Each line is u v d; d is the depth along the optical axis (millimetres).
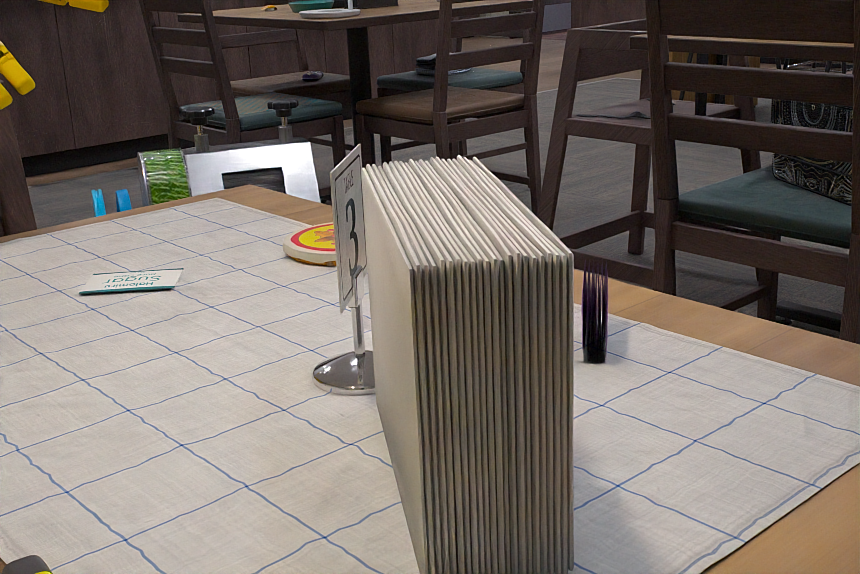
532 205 3480
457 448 351
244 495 440
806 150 1761
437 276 333
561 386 351
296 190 2758
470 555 365
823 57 1930
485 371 345
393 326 392
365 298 680
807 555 385
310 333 622
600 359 565
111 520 428
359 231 551
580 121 2741
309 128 3370
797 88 1729
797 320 2592
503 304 339
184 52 5139
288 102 2756
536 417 352
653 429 484
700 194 2044
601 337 596
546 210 2873
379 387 486
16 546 412
